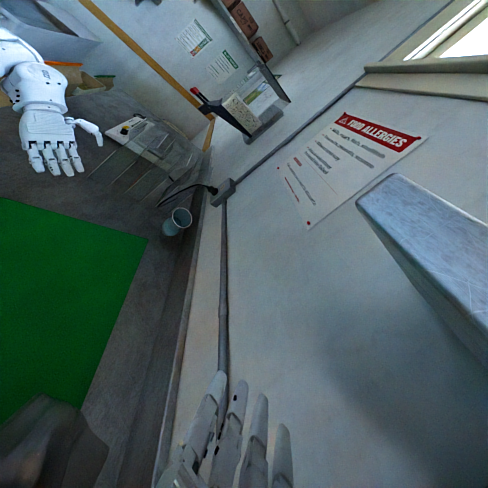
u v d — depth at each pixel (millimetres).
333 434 180
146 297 425
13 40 372
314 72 1016
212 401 107
